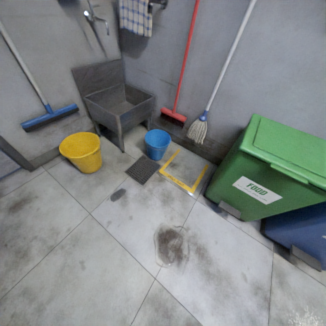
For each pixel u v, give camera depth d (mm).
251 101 862
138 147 1403
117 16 1044
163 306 684
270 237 927
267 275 809
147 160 1361
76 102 1120
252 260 851
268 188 666
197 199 1086
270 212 756
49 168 1140
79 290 692
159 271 772
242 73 805
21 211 904
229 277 785
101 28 995
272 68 720
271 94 785
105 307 663
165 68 1066
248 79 806
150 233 894
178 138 1435
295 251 775
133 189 1088
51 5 738
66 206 953
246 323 674
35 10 702
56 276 717
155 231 905
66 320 625
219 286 755
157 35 958
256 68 757
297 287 786
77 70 979
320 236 660
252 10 645
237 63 792
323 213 605
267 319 690
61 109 1003
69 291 686
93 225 892
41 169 1125
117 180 1127
